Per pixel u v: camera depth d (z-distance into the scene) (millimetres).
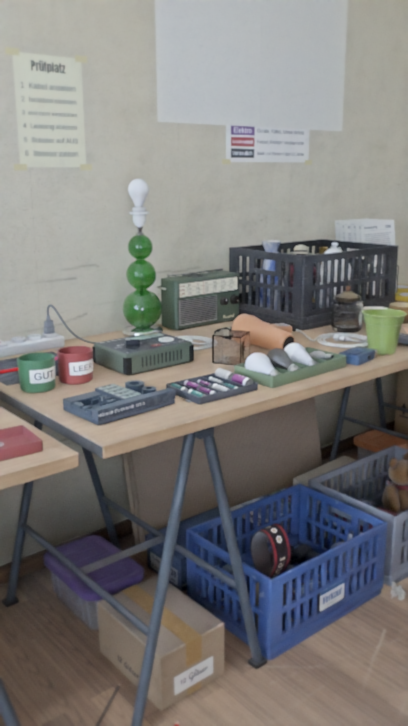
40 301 2053
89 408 1375
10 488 2111
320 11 2541
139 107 2139
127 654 1716
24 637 1898
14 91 1883
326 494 2263
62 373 1624
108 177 2118
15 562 2023
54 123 1972
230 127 2380
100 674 1755
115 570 1972
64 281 2091
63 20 1931
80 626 1943
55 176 2007
